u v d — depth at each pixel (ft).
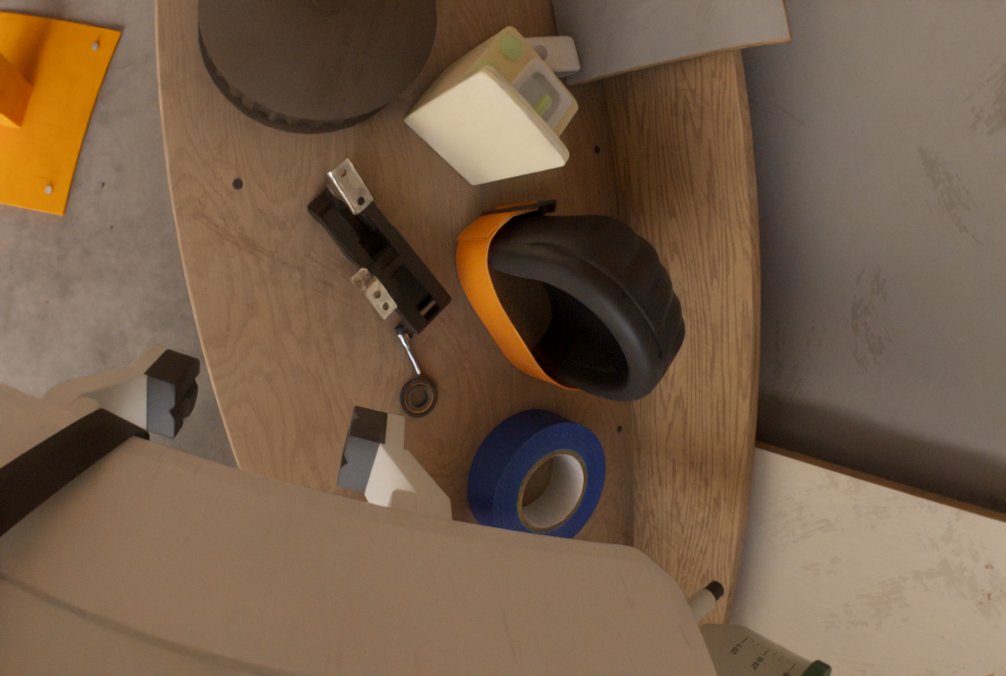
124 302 3.054
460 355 1.416
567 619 0.257
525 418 1.514
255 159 1.025
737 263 1.314
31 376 2.681
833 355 1.504
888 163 1.164
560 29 1.390
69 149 2.576
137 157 2.923
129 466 0.222
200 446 3.529
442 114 1.071
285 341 1.138
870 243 1.293
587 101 1.522
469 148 1.153
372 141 1.172
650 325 0.959
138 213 3.010
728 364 1.427
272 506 0.249
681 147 1.364
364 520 0.270
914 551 1.169
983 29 0.741
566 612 0.261
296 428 1.184
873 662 1.307
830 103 1.266
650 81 1.378
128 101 2.787
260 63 0.849
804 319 1.577
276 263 1.097
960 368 1.099
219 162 0.980
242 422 1.105
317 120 0.967
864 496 1.319
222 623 0.176
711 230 1.361
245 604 0.190
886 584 1.264
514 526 1.427
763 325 1.737
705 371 1.513
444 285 1.352
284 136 1.051
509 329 1.269
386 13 0.964
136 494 0.210
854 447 1.486
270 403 1.139
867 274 1.328
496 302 1.222
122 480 0.212
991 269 0.956
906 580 1.196
